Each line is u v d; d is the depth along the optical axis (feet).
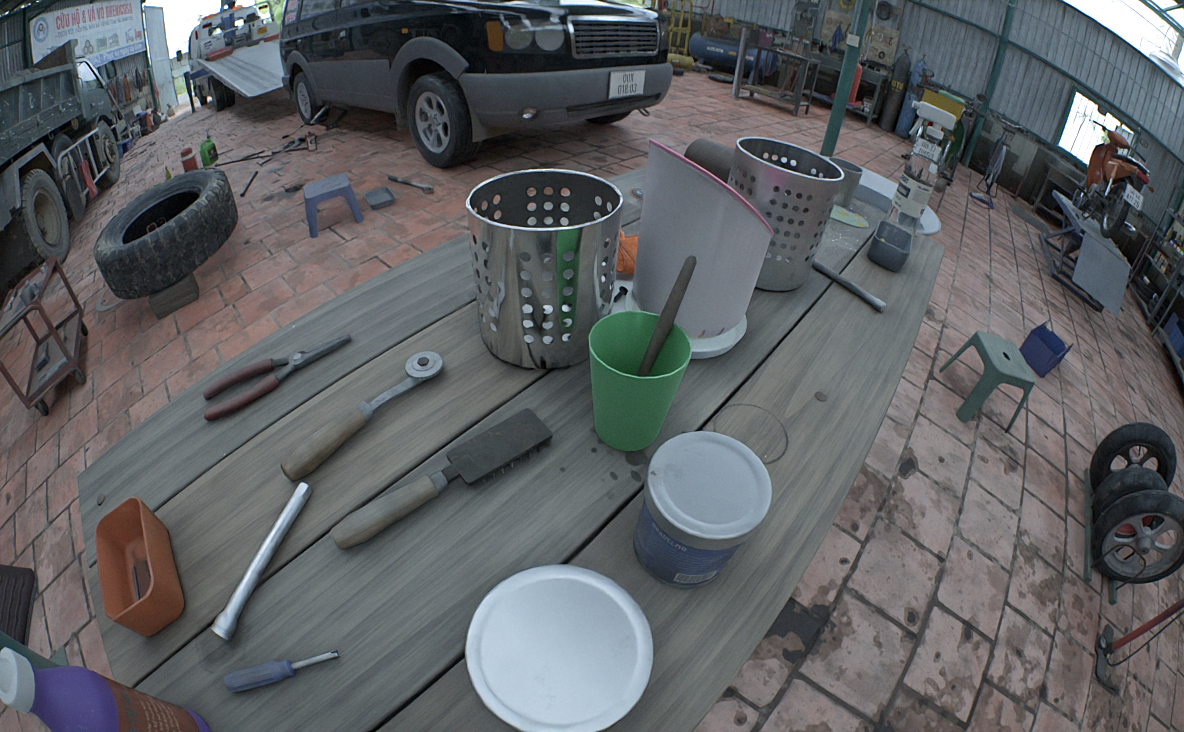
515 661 0.793
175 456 1.172
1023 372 4.372
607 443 1.340
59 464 3.361
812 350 1.710
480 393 1.456
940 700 2.702
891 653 3.046
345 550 1.063
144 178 11.248
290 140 11.495
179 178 5.740
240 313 5.461
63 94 5.855
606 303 1.467
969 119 13.023
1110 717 2.031
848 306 1.951
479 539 1.127
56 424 3.737
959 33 13.083
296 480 1.182
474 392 1.457
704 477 0.948
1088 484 4.110
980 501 4.075
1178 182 7.749
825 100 18.331
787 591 1.069
